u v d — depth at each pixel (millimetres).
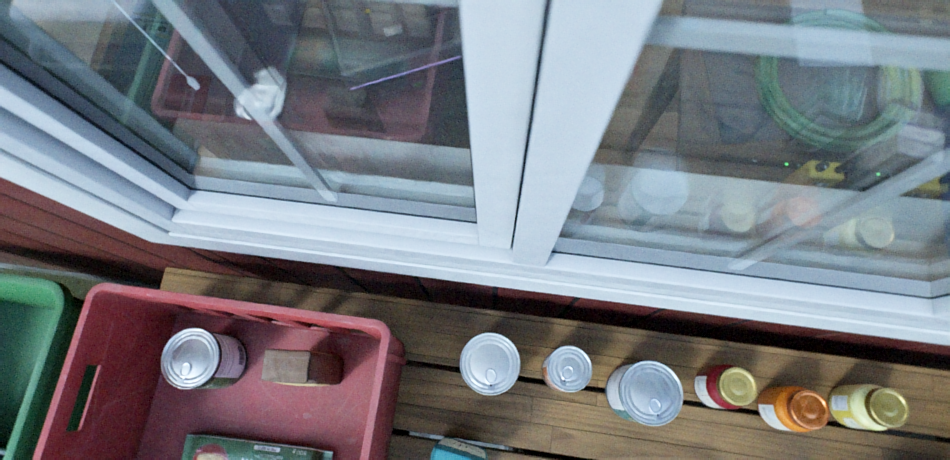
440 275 927
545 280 865
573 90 328
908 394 951
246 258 1077
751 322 976
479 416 974
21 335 1562
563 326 1011
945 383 953
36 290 1288
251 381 1006
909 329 819
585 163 426
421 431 973
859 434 937
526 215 570
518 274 859
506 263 798
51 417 784
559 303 1070
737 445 941
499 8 296
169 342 915
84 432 846
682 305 883
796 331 998
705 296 823
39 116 546
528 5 291
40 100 532
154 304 961
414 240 811
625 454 946
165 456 976
